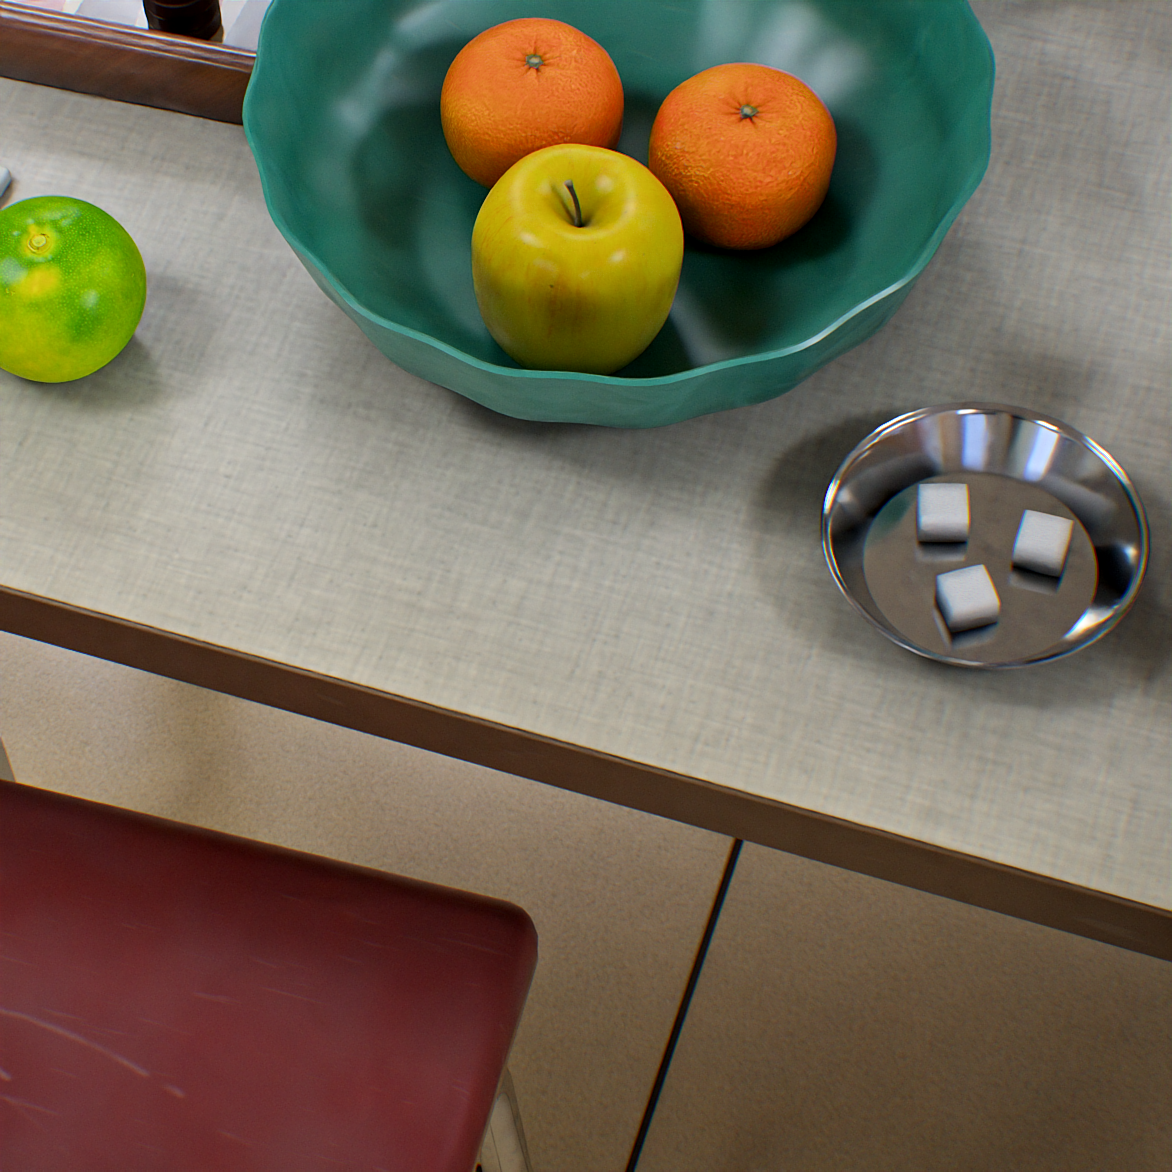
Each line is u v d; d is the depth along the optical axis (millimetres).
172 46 1163
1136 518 1029
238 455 1094
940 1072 1745
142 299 1100
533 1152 1735
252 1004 1264
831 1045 1758
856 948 1791
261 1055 1252
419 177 1152
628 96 1169
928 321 1107
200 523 1079
